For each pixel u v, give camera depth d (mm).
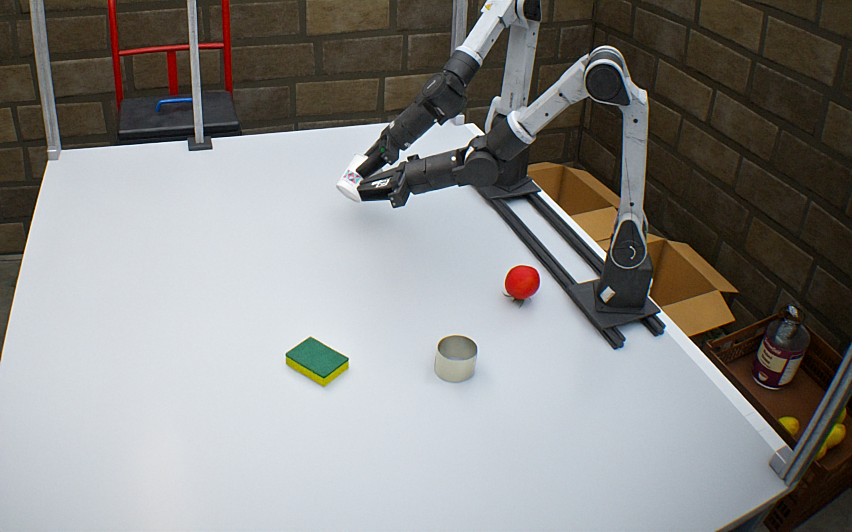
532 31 1404
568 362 1005
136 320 1131
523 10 1335
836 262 1560
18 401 923
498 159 1110
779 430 1293
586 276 1221
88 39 2429
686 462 767
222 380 1000
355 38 2647
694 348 996
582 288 1145
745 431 793
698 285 1992
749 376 1647
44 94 1672
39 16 1603
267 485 807
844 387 604
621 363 987
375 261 1303
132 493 781
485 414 916
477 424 899
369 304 1179
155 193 1552
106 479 800
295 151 1757
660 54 2422
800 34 1700
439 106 1311
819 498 1169
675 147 2367
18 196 2566
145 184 1592
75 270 1261
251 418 925
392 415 927
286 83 2649
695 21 2201
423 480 808
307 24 2585
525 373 992
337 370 1003
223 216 1462
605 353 1014
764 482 692
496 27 1335
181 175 1635
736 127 2026
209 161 1705
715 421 828
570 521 712
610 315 1066
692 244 2270
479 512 748
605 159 2841
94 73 2473
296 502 780
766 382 1585
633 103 975
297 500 783
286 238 1383
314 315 1153
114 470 817
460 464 830
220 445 874
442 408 935
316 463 844
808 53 1674
